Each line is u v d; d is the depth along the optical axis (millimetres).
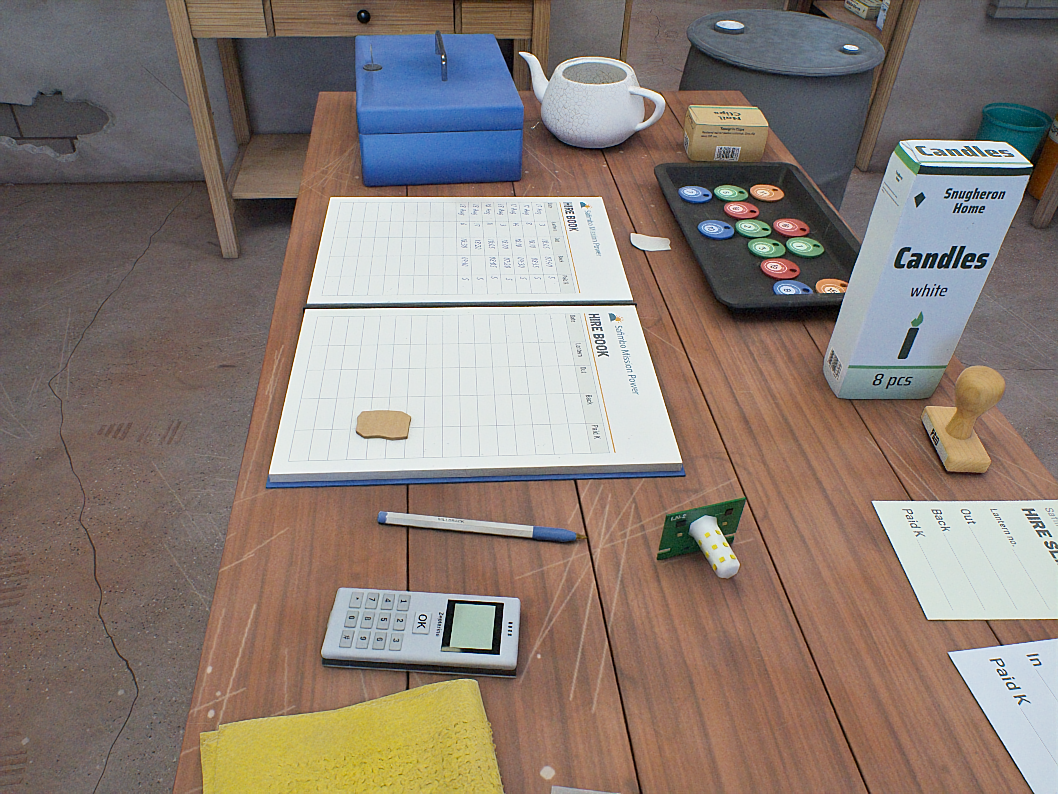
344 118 1093
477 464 602
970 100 3065
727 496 602
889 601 537
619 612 523
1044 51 2977
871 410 682
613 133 1018
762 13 2198
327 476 593
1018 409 2144
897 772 451
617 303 769
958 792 444
